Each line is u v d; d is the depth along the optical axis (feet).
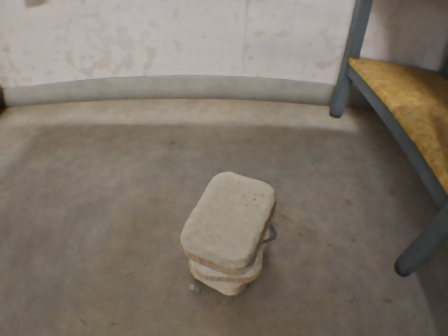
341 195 2.065
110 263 1.571
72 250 1.606
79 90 2.921
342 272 1.576
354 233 1.798
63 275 1.463
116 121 2.713
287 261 1.645
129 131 2.586
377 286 1.485
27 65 2.642
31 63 2.631
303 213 1.930
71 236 1.685
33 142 2.439
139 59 2.735
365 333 1.263
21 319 1.188
